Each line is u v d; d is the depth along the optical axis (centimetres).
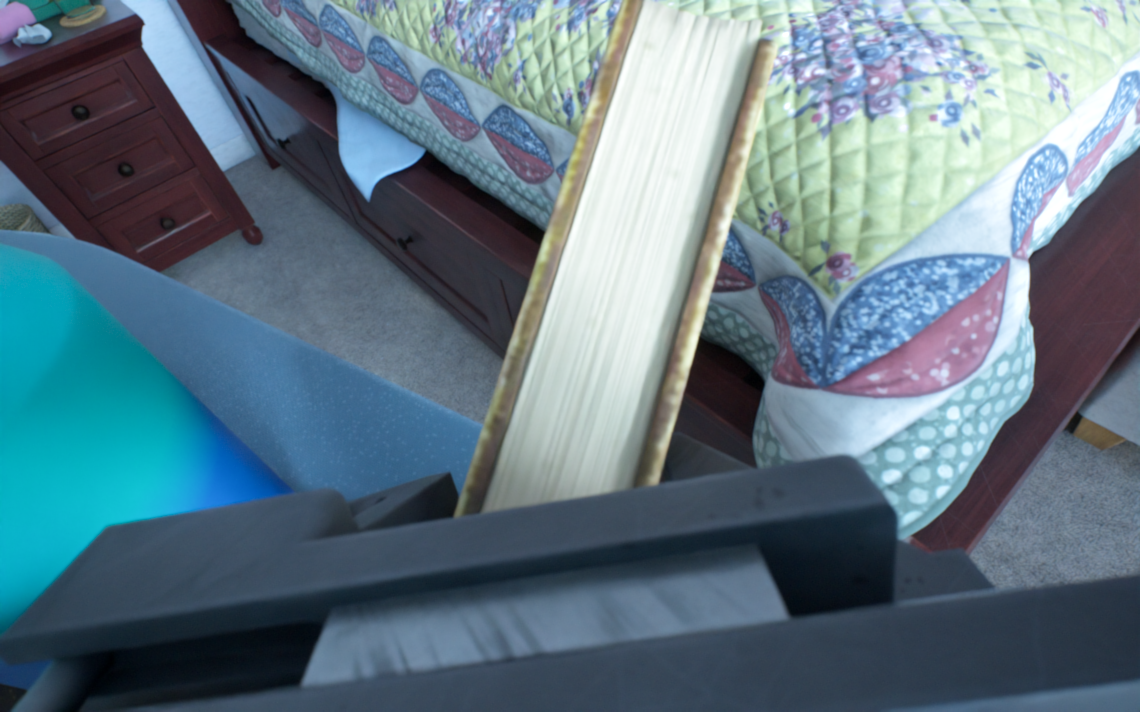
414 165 117.7
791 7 58.7
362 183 119.4
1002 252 49.1
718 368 77.0
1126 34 55.6
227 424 39.6
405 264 149.0
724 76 10.7
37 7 135.9
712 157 10.5
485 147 91.6
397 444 36.7
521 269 94.2
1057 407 57.1
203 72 195.2
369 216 151.6
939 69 49.1
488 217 103.8
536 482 9.8
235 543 6.5
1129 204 72.3
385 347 148.2
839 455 5.7
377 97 112.0
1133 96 60.0
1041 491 104.4
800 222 54.4
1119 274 65.9
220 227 171.8
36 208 185.4
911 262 49.3
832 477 5.4
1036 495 104.1
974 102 48.2
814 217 53.2
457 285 128.2
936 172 48.1
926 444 50.6
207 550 6.5
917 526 49.2
